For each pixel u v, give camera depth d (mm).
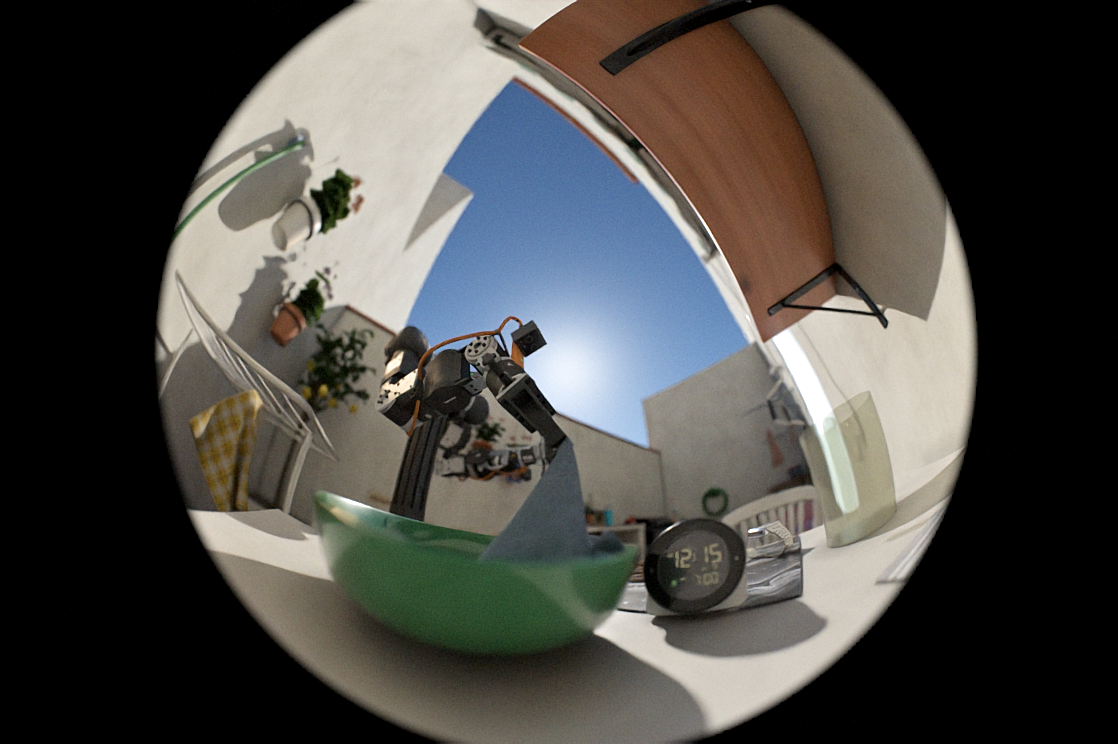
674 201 1226
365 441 1322
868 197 98
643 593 188
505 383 276
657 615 116
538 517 159
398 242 2087
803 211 232
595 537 203
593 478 2689
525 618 55
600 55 132
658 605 123
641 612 134
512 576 61
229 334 295
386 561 51
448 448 678
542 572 66
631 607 147
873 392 268
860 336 284
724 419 3370
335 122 324
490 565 60
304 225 429
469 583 55
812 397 1235
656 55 122
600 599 75
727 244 307
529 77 1807
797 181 200
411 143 952
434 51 374
